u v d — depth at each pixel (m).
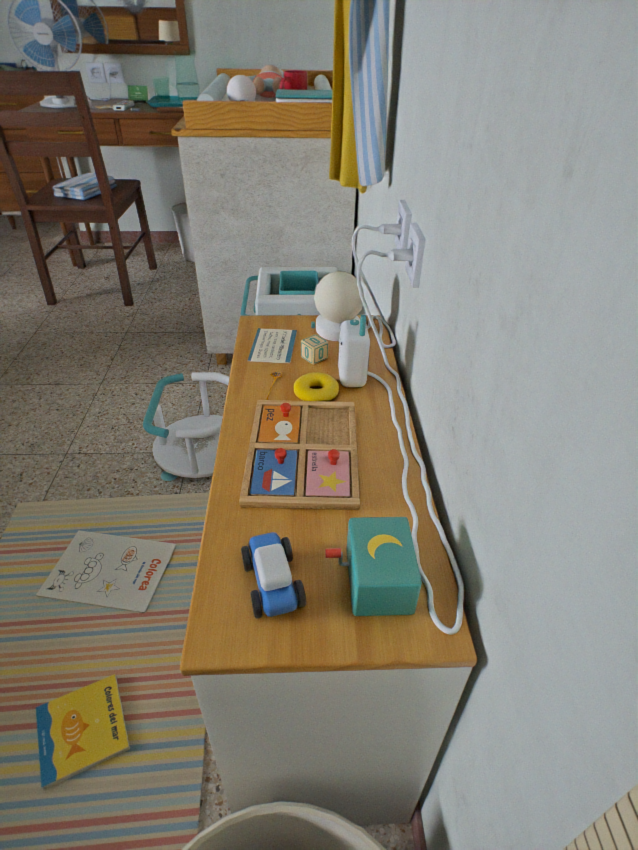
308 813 0.754
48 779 1.005
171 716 1.110
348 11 1.242
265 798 0.860
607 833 0.337
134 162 2.923
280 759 0.756
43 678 1.166
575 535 0.398
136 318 2.459
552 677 0.437
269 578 0.598
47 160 2.570
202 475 1.625
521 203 0.487
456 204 0.687
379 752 0.754
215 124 1.602
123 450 1.754
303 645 0.593
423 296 0.874
